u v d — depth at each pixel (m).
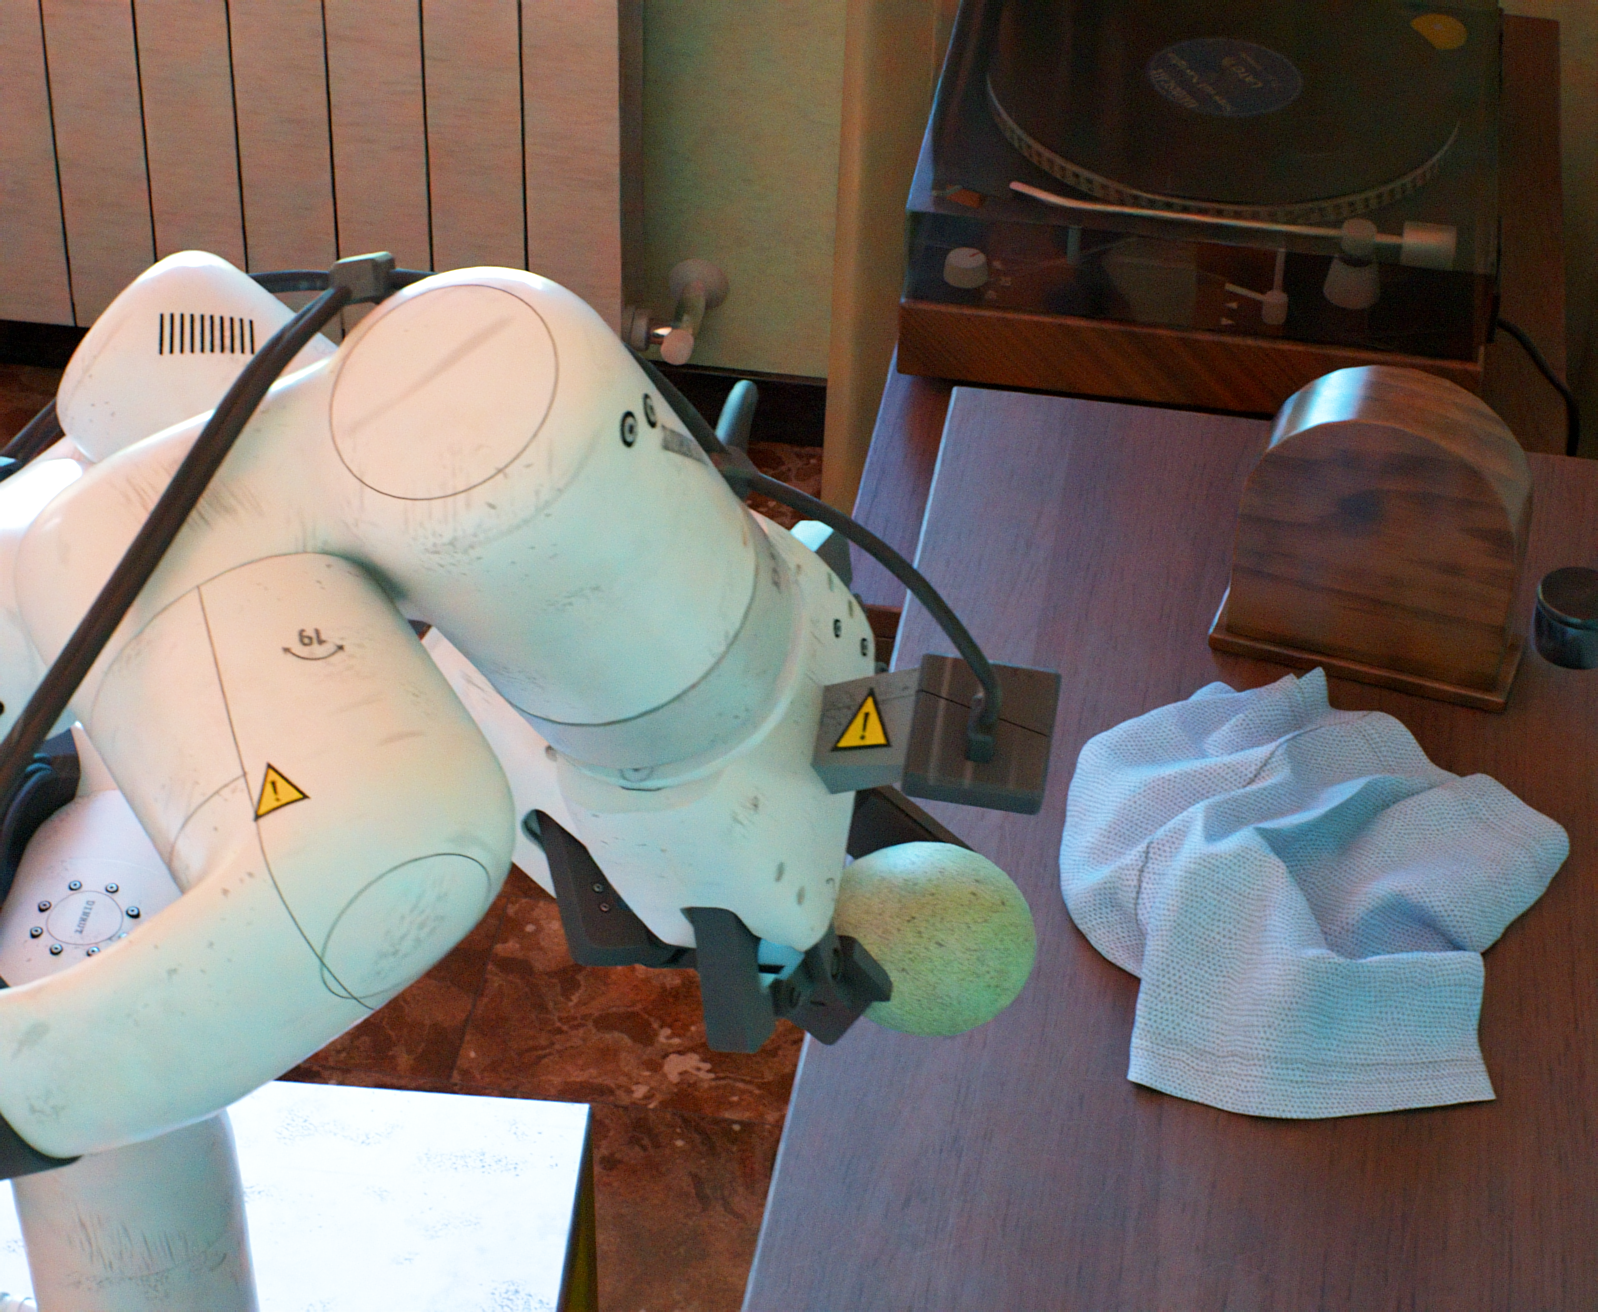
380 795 0.774
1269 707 1.680
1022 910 1.103
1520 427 2.184
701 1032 2.690
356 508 0.803
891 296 2.887
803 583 0.956
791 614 0.906
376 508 0.800
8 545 1.090
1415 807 1.628
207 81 2.948
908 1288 1.436
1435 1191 1.481
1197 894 1.547
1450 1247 1.457
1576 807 1.663
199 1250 1.485
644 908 0.969
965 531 1.807
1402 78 2.319
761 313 3.170
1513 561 1.656
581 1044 2.678
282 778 0.773
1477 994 1.543
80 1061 0.772
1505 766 1.683
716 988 0.974
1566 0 2.852
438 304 0.813
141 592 0.804
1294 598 1.710
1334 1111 1.511
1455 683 1.711
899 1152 1.492
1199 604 1.768
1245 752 1.629
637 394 0.814
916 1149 1.493
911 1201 1.471
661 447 0.826
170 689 0.793
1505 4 2.863
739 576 0.873
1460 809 1.633
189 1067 0.785
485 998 2.711
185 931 0.765
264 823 0.771
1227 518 1.821
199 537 0.807
